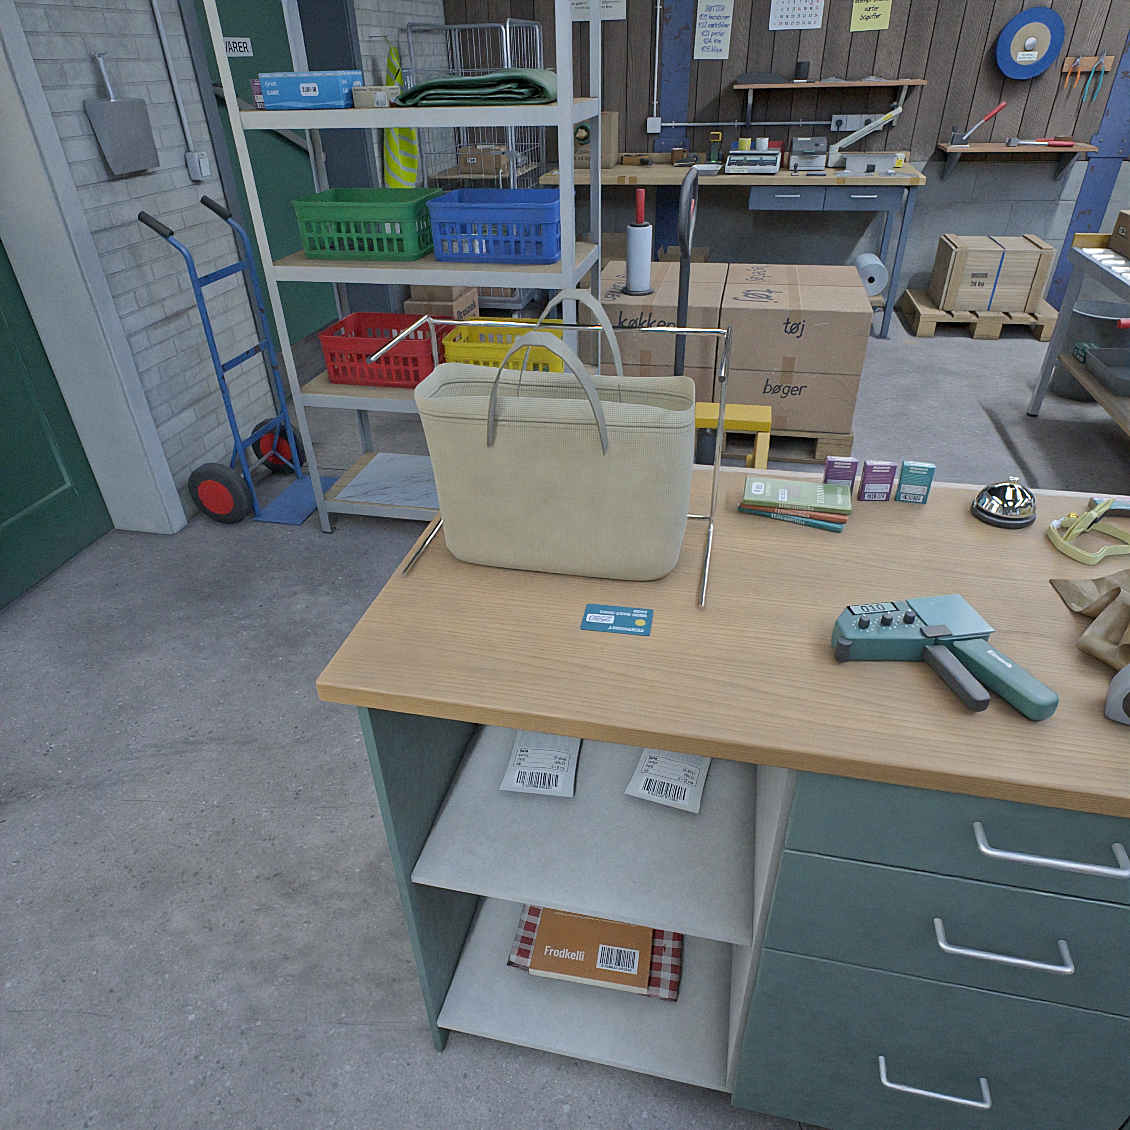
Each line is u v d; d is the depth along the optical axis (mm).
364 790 1927
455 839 1205
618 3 4767
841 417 3252
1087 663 877
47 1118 1341
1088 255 3300
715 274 3568
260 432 3056
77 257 2459
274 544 2928
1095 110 4551
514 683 874
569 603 999
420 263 2423
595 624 958
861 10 4534
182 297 2938
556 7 1917
